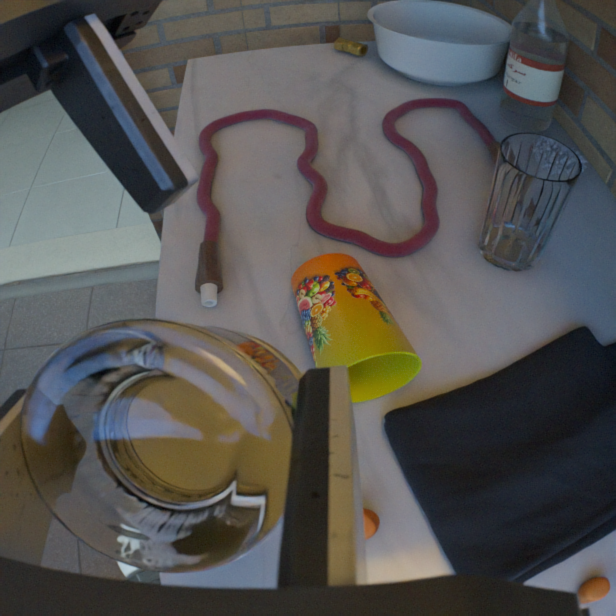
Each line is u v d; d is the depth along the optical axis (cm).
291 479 7.1
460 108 68.5
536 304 50.0
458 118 69.0
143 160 11.4
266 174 63.1
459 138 66.1
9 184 201.2
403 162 63.3
